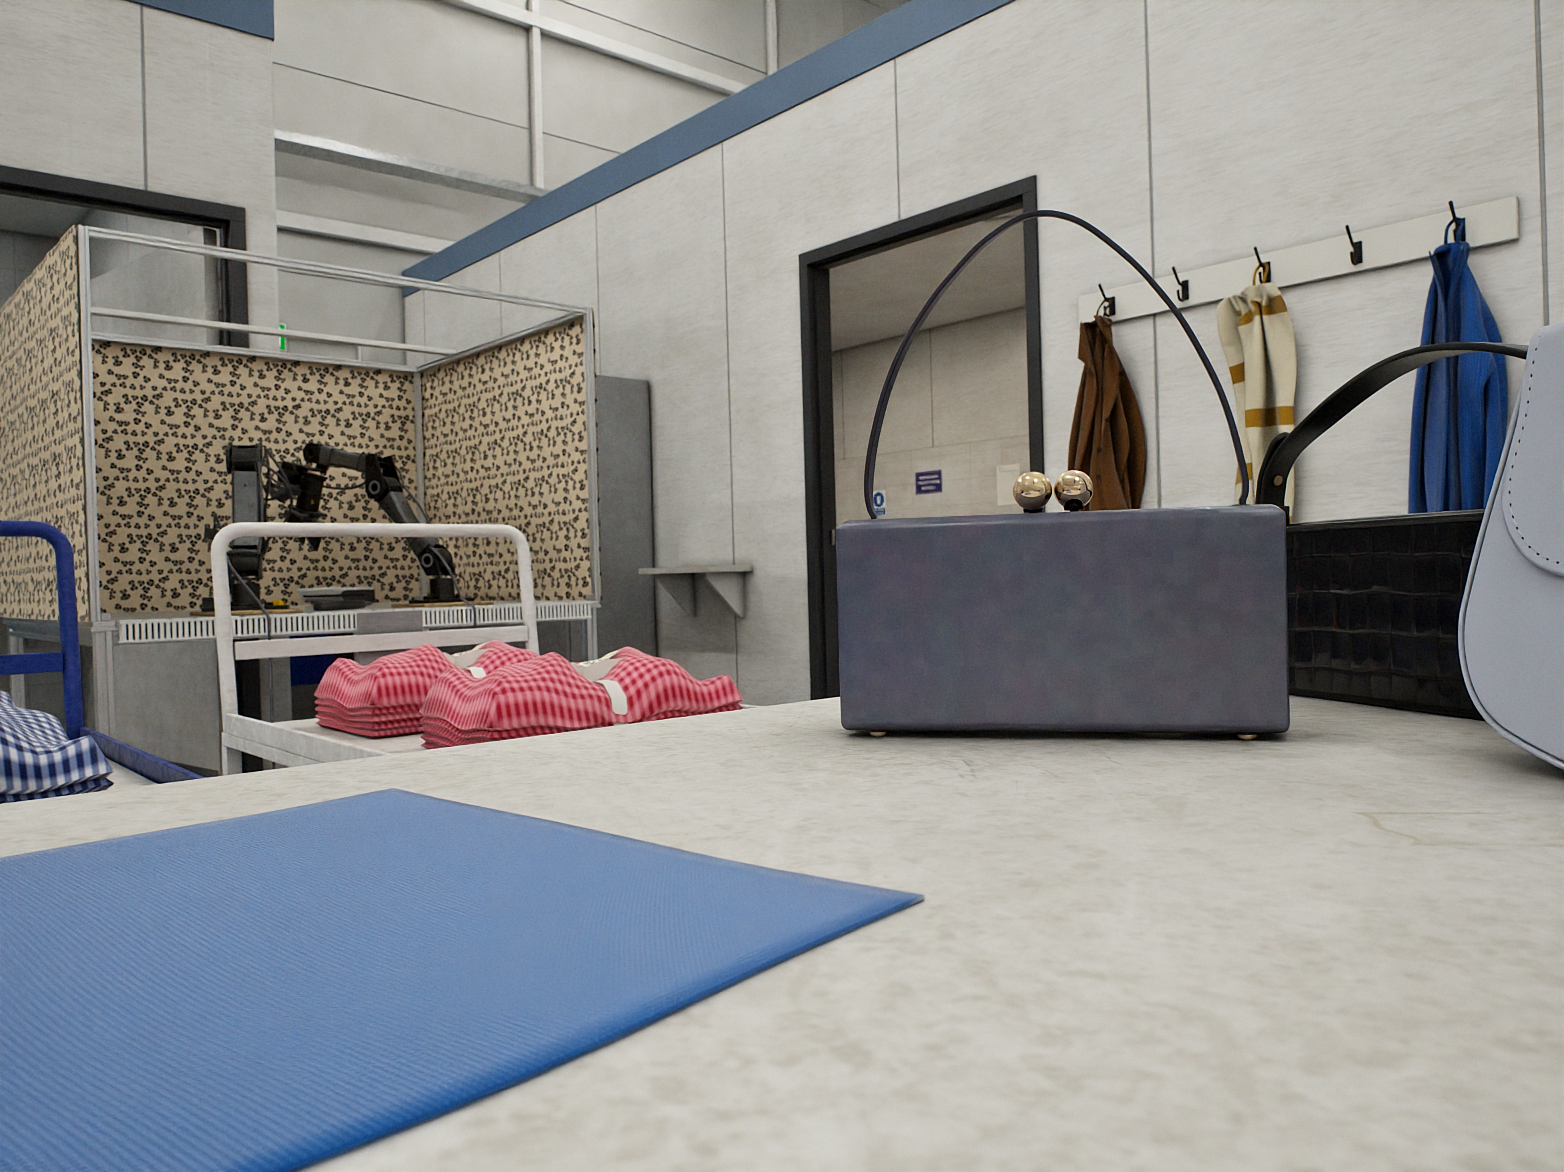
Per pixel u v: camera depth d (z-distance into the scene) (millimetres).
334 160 6914
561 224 5835
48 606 2689
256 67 3767
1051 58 3587
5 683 5867
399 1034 192
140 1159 151
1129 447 3403
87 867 315
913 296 7919
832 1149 153
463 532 2180
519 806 394
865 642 529
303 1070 179
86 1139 157
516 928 252
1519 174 2629
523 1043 187
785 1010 203
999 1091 169
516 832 346
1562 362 382
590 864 305
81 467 2397
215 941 248
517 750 524
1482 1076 168
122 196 3491
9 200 5427
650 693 1519
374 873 303
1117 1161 147
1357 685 602
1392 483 2865
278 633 2633
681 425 5113
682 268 5073
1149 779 411
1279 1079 169
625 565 5183
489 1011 202
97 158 3455
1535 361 394
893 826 347
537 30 7908
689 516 5089
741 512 4814
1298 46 3004
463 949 238
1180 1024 191
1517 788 374
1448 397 2627
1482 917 242
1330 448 2978
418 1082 174
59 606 1727
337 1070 178
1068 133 3549
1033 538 509
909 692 524
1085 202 3512
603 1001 205
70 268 2413
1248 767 428
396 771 474
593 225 5609
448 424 3955
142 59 3539
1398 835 316
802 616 4546
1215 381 497
